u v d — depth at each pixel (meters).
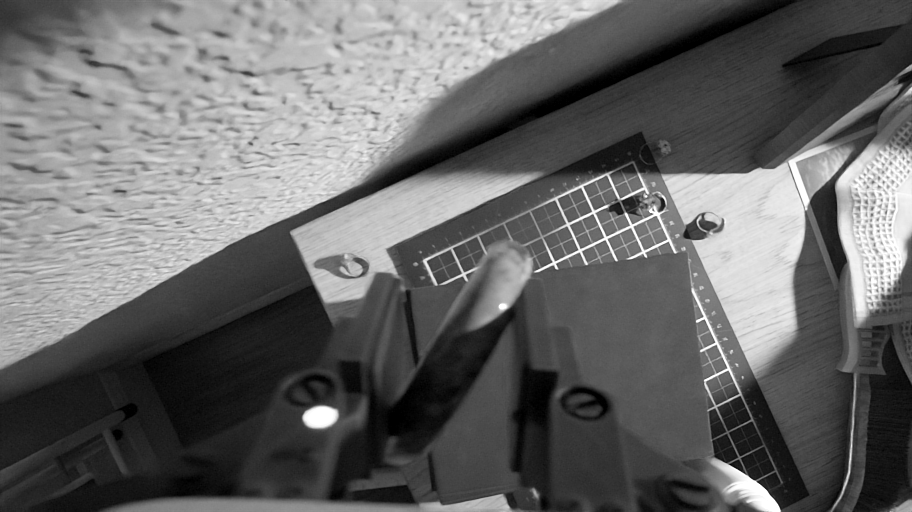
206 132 0.230
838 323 0.478
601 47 0.391
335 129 0.302
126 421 1.159
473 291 0.123
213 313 1.046
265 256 0.639
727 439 0.471
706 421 0.432
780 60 0.475
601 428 0.091
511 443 0.117
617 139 0.468
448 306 0.423
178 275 0.512
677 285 0.431
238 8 0.157
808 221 0.476
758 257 0.474
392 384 0.127
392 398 0.128
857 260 0.457
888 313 0.458
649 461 0.092
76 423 1.035
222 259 0.534
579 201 0.464
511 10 0.250
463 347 0.116
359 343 0.106
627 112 0.469
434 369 0.117
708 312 0.469
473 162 0.463
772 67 0.474
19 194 0.209
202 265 0.517
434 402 0.117
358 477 0.115
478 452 0.424
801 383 0.477
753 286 0.474
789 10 0.475
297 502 0.068
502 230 0.461
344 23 0.193
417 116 0.351
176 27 0.153
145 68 0.165
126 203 0.269
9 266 0.281
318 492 0.077
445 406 0.117
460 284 0.423
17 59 0.137
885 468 0.466
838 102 0.360
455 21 0.234
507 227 0.461
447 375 0.116
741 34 0.473
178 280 0.537
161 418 1.266
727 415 0.471
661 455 0.093
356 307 0.459
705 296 0.469
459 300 0.124
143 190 0.262
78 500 0.083
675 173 0.471
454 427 0.423
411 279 0.458
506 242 0.142
